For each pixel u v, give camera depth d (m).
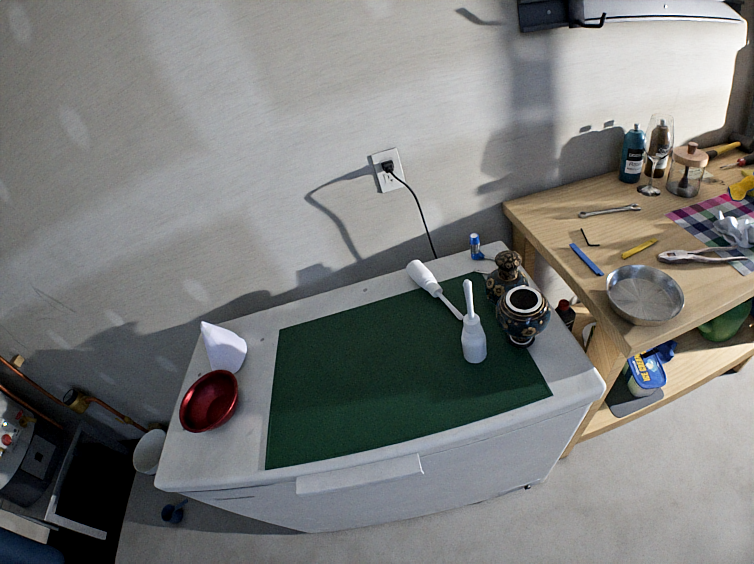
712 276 0.512
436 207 0.908
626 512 0.839
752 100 0.717
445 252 1.019
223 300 1.021
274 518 0.806
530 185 0.899
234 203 0.812
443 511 1.053
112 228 0.791
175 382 1.287
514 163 0.847
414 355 0.657
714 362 0.888
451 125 0.760
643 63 0.679
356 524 0.987
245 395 0.690
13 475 0.880
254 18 0.551
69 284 0.880
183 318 1.048
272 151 0.742
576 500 0.937
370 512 0.855
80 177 0.680
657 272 0.528
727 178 0.712
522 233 0.837
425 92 0.702
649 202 0.737
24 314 0.923
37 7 0.400
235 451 0.583
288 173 0.784
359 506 0.778
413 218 0.922
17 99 0.509
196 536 1.137
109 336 1.057
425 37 0.622
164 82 0.594
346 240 0.939
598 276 0.613
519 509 0.981
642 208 0.728
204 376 0.695
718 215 0.602
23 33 0.422
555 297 1.252
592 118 0.780
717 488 0.744
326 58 0.627
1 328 0.946
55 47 0.473
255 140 0.718
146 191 0.746
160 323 1.049
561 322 0.616
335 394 0.633
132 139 0.656
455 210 0.923
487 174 0.860
